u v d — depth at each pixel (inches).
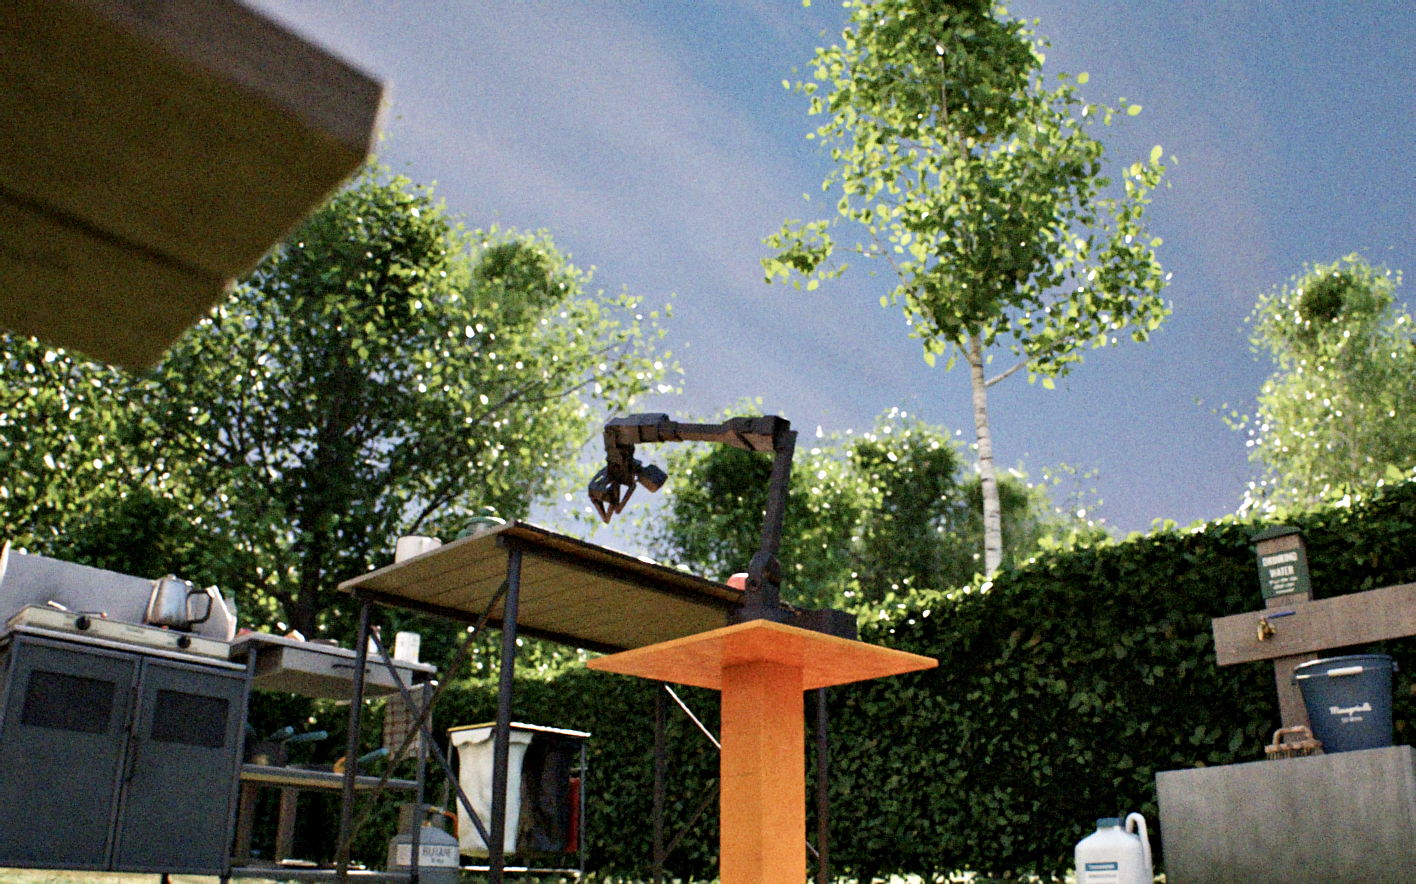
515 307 729.68
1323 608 117.96
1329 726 102.86
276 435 433.23
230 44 11.52
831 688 178.62
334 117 12.60
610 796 206.14
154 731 96.86
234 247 14.67
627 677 210.51
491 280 737.15
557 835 141.20
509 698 60.19
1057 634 153.87
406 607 77.21
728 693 66.88
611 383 557.50
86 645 95.24
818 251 185.81
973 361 188.80
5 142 11.98
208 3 11.35
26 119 11.62
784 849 62.82
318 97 12.45
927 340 177.00
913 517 1291.36
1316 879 95.51
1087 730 147.30
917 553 1205.88
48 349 401.85
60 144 12.12
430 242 493.77
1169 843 106.06
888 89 167.03
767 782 63.16
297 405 455.78
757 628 57.14
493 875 56.50
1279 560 123.53
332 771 121.53
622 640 91.79
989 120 199.86
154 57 10.86
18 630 89.00
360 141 12.88
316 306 381.32
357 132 12.86
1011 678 157.44
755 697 65.04
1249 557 137.01
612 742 210.08
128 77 11.11
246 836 199.67
